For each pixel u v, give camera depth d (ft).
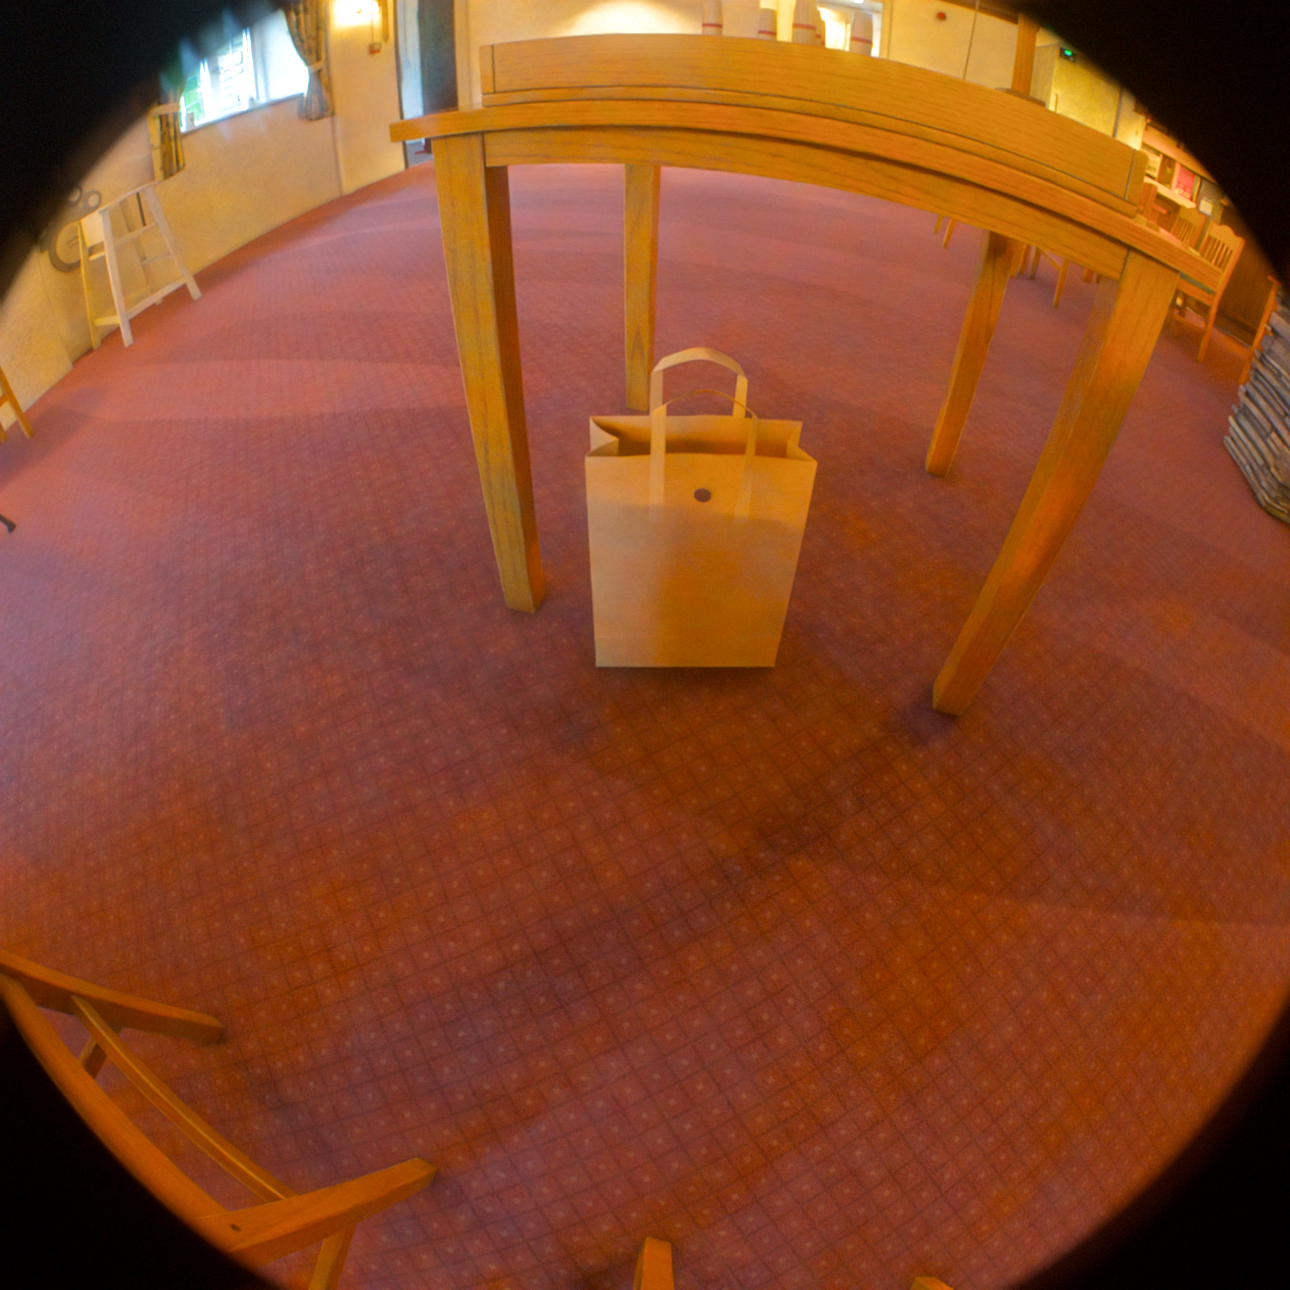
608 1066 2.044
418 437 4.452
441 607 3.408
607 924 2.403
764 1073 2.023
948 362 5.572
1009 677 3.170
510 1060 2.041
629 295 3.940
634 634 3.007
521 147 1.596
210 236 9.015
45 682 2.991
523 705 3.033
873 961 2.288
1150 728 2.944
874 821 2.680
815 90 1.215
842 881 2.512
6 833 2.291
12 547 3.924
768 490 2.440
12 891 2.085
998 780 2.787
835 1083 1.980
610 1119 1.911
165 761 2.733
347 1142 1.746
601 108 1.365
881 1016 2.140
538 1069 2.025
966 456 4.479
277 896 2.370
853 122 1.260
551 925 2.392
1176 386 6.400
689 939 2.369
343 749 2.849
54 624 3.312
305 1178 1.606
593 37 1.212
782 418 4.634
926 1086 1.935
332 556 3.665
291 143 9.721
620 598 2.837
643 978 2.268
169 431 4.853
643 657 3.124
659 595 2.828
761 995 2.221
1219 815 2.555
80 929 2.075
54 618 3.349
